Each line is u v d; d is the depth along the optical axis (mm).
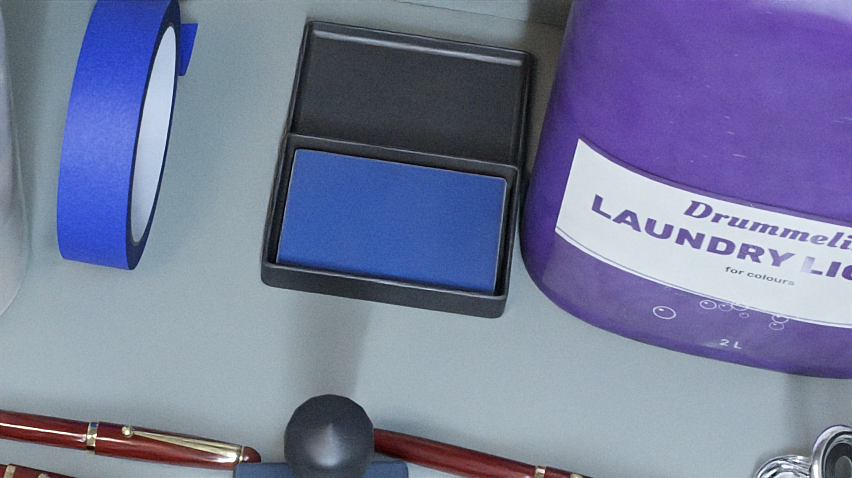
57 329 790
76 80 731
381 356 796
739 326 778
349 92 852
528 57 862
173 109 825
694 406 796
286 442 700
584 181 738
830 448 741
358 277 794
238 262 811
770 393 801
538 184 774
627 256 759
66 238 752
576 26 697
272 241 811
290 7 876
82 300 797
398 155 827
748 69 658
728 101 673
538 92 864
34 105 841
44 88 845
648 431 789
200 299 802
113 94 730
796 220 717
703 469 782
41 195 819
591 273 777
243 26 869
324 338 798
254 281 808
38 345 786
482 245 808
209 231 817
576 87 711
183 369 786
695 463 783
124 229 744
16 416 758
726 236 733
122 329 792
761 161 694
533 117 857
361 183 818
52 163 827
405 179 820
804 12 637
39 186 821
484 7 877
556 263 786
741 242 734
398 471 750
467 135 846
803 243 727
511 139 847
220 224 819
